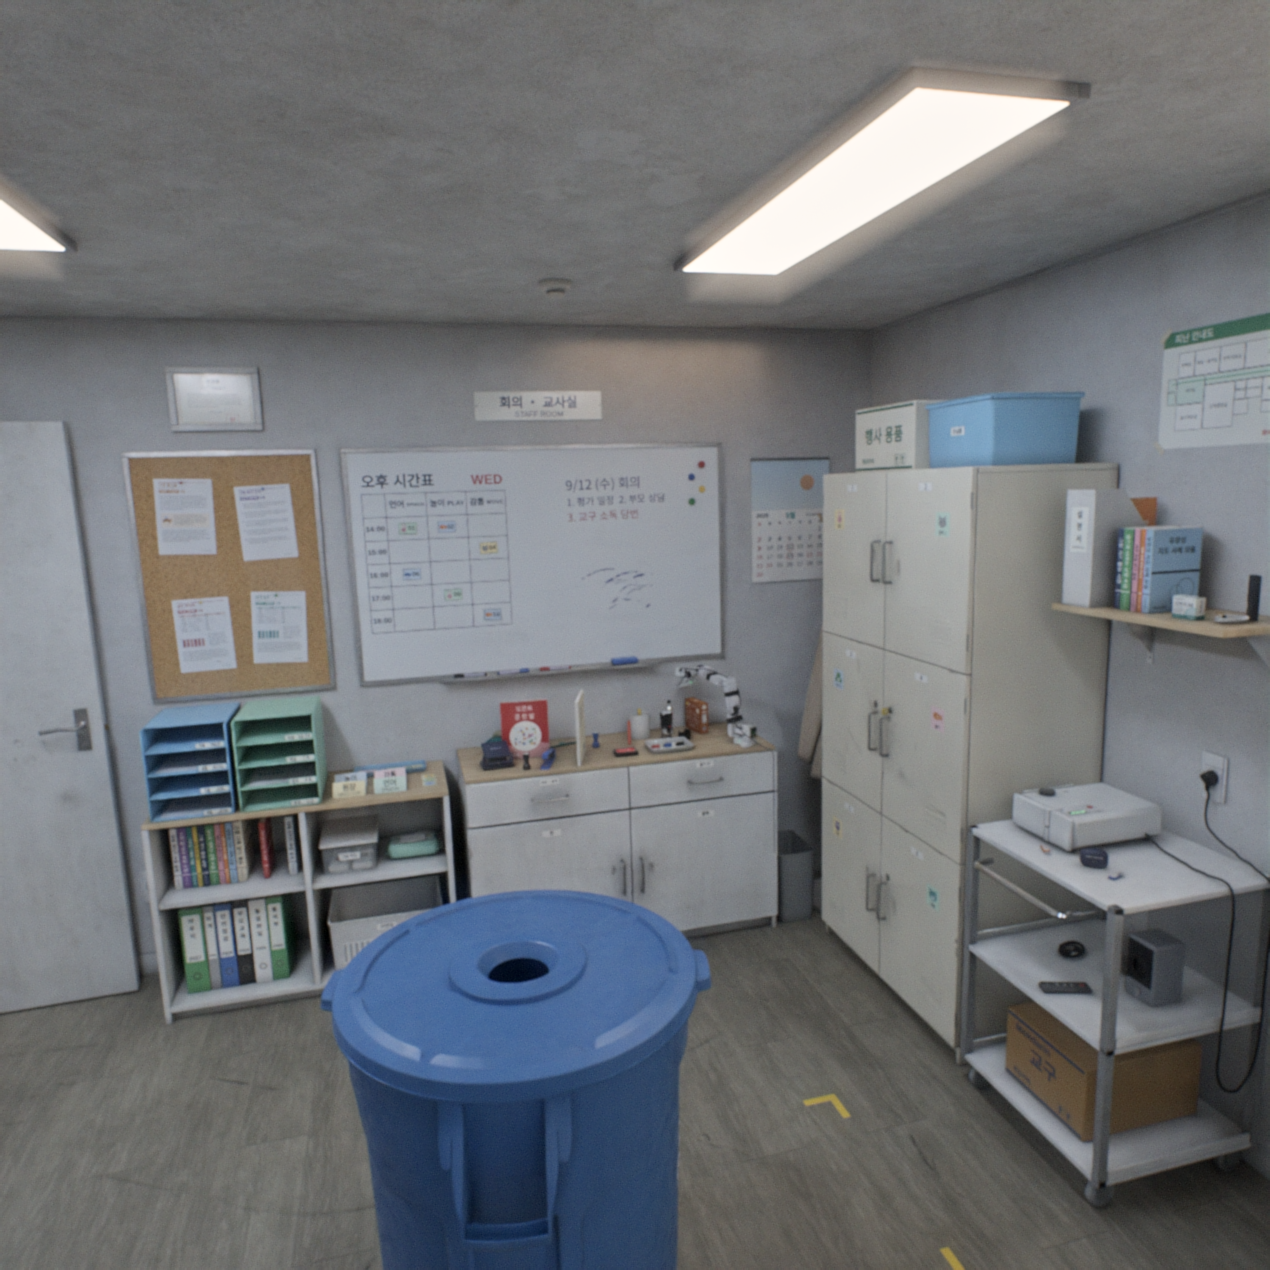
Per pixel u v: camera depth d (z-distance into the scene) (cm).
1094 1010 223.0
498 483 347.7
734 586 381.0
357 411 331.6
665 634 374.9
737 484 374.4
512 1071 142.7
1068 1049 231.1
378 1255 211.4
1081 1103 225.1
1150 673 251.0
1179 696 242.2
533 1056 145.1
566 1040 150.3
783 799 402.7
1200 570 233.0
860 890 322.5
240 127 153.5
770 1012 303.9
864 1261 205.6
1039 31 129.0
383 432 335.1
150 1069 283.7
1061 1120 232.7
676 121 156.7
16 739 305.0
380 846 347.4
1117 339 253.7
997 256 259.1
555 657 364.1
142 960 340.4
